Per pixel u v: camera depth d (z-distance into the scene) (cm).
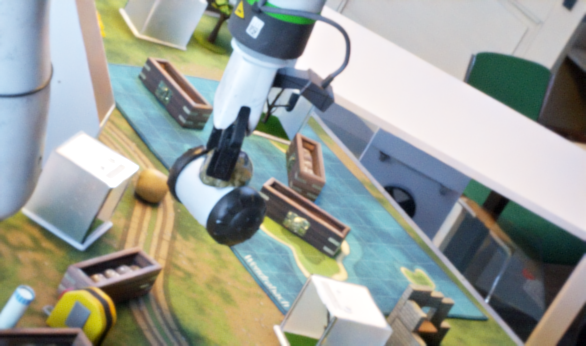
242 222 196.6
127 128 252.2
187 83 268.0
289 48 188.1
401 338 227.4
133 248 210.1
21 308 180.0
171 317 208.5
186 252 226.1
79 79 220.5
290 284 233.0
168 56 287.3
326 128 295.1
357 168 286.0
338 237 246.2
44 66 166.8
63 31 218.3
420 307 230.5
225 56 301.7
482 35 491.7
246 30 187.4
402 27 513.7
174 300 212.7
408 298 227.5
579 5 467.1
